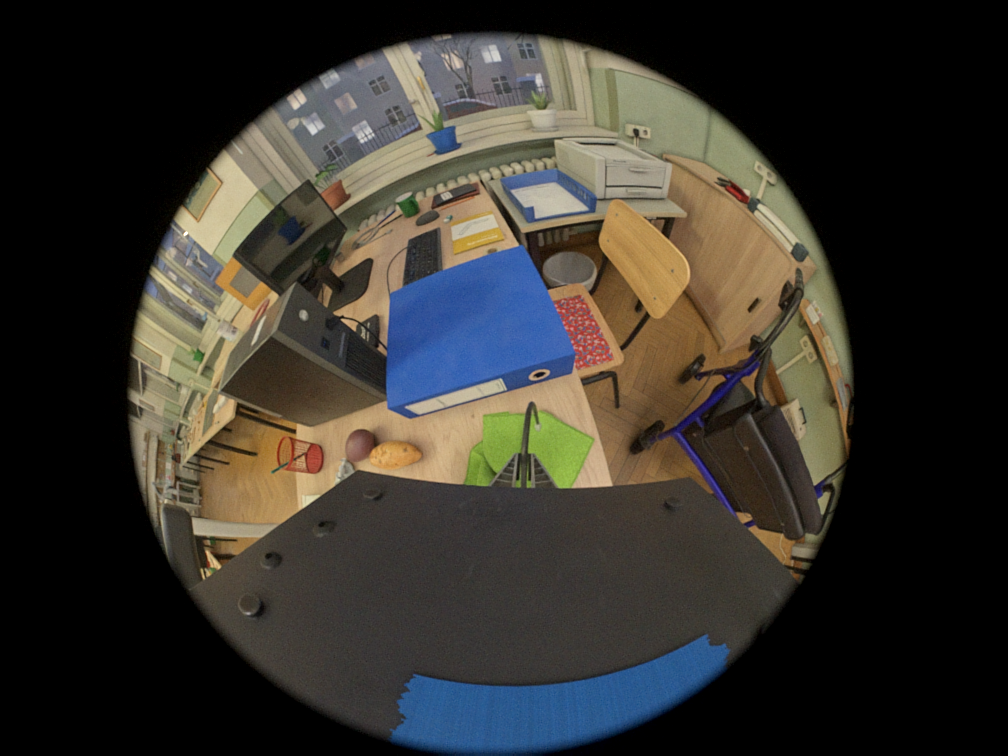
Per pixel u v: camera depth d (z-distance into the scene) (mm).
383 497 64
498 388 394
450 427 425
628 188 539
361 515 54
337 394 397
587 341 732
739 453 324
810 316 300
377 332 547
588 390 1128
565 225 655
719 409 465
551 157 847
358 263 718
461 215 681
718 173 478
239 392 282
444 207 729
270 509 1390
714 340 1009
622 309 1226
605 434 1038
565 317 781
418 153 766
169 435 1752
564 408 387
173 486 1429
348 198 776
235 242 591
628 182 515
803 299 357
